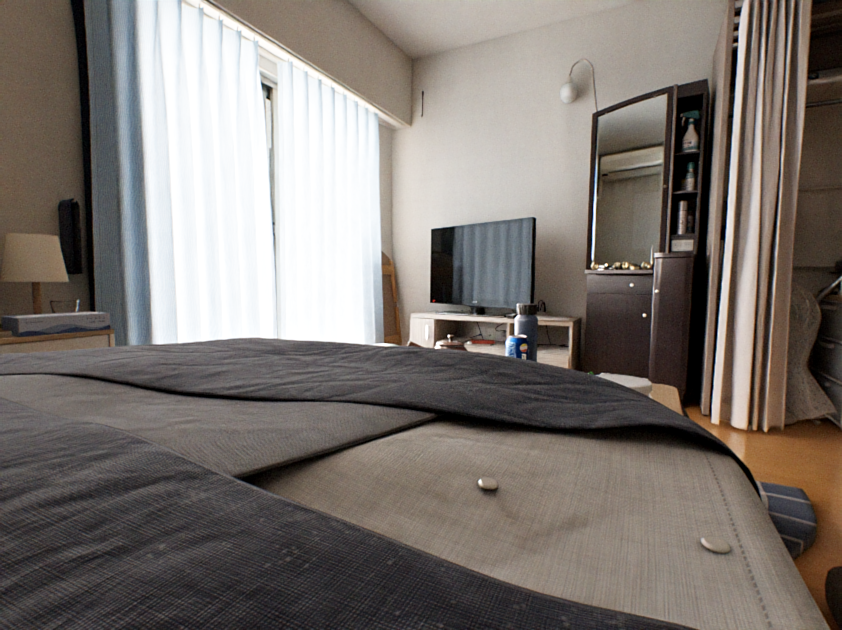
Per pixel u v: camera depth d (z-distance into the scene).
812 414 1.934
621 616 0.118
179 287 1.913
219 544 0.144
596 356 2.739
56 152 1.611
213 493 0.179
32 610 0.113
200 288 2.006
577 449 0.262
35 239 1.397
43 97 1.570
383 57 3.133
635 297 2.589
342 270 2.865
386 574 0.135
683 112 2.593
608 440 0.274
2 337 1.191
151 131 1.775
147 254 1.732
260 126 2.208
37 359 0.458
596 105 2.807
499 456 0.247
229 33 2.074
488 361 0.422
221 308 2.034
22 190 1.530
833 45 2.314
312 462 0.230
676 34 2.659
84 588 0.121
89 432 0.233
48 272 1.417
